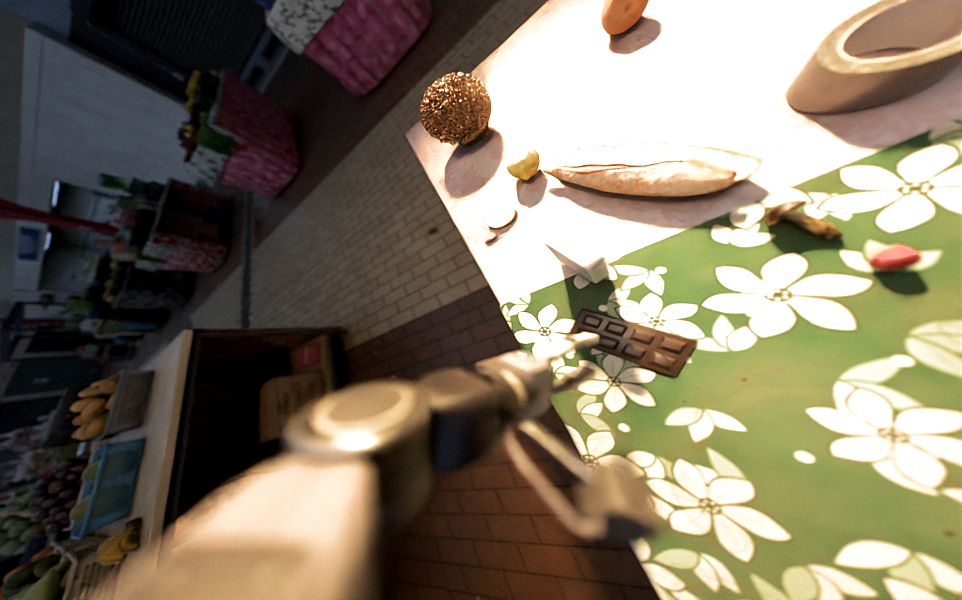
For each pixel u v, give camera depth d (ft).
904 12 0.716
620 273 1.070
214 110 9.137
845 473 0.672
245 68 18.457
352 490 0.226
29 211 20.203
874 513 0.637
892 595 0.600
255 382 7.367
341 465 0.255
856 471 0.664
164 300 16.939
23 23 20.192
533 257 1.311
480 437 0.397
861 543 0.637
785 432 0.740
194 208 17.146
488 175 1.608
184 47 16.821
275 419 4.535
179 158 21.991
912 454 0.627
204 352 5.311
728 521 0.762
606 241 1.134
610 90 1.286
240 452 6.855
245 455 6.694
